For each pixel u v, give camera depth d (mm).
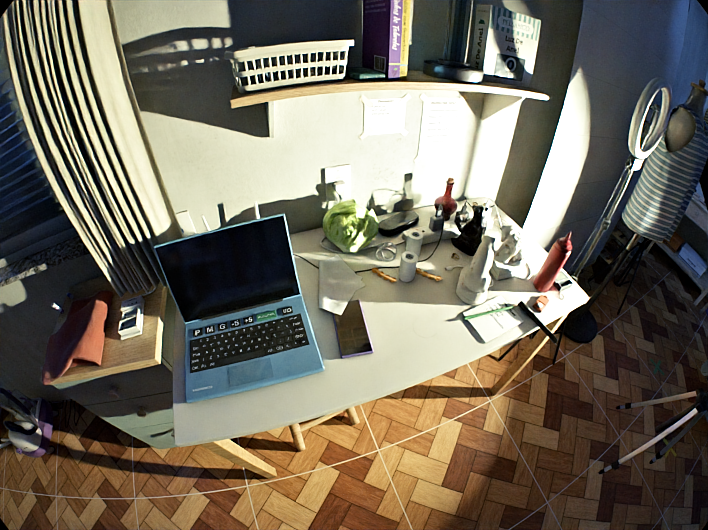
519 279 818
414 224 991
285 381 606
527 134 1008
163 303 730
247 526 867
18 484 657
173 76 535
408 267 773
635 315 1565
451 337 685
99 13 279
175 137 638
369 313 739
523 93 653
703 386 1055
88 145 415
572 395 1234
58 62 281
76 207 488
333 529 885
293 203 905
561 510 834
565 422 1137
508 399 1265
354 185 936
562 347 1450
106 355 582
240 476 1022
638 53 692
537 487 937
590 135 943
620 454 947
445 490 988
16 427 644
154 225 603
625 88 814
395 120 820
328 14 559
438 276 822
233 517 887
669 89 473
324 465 1083
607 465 927
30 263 584
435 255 892
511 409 1227
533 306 737
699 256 1606
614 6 534
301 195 896
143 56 470
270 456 1099
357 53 652
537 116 958
